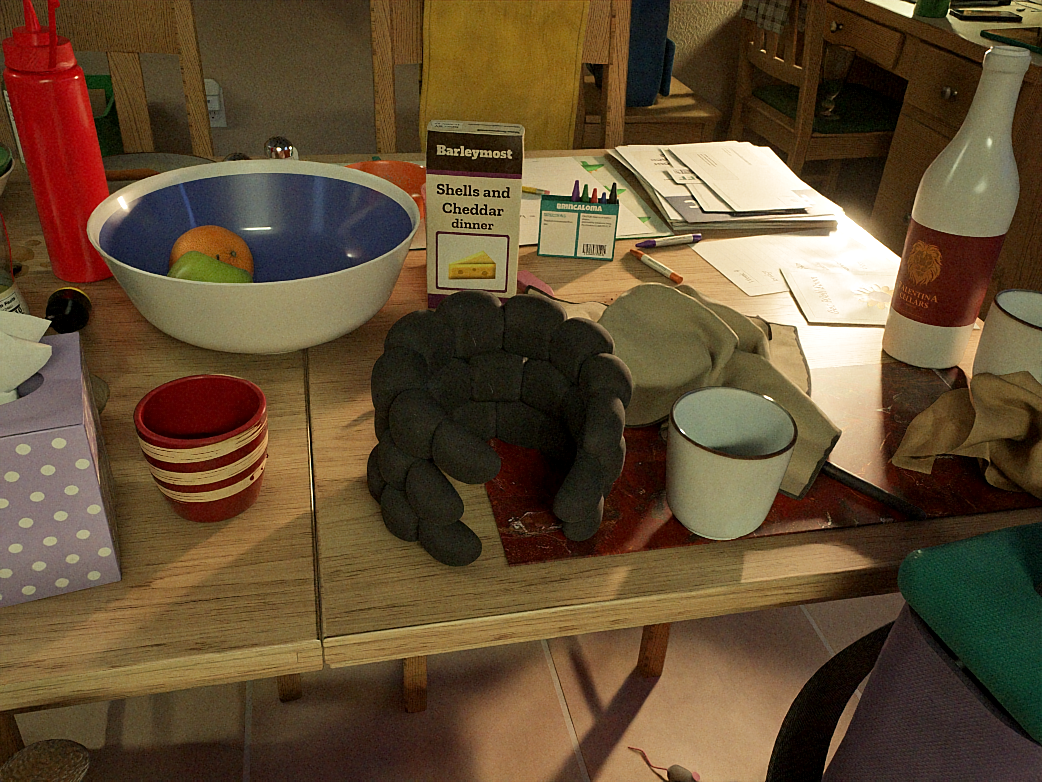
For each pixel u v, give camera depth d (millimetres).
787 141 2610
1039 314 866
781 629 1625
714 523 656
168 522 668
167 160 1222
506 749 1395
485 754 1386
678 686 1510
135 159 1216
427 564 645
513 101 1404
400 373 624
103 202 861
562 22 1370
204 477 630
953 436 745
